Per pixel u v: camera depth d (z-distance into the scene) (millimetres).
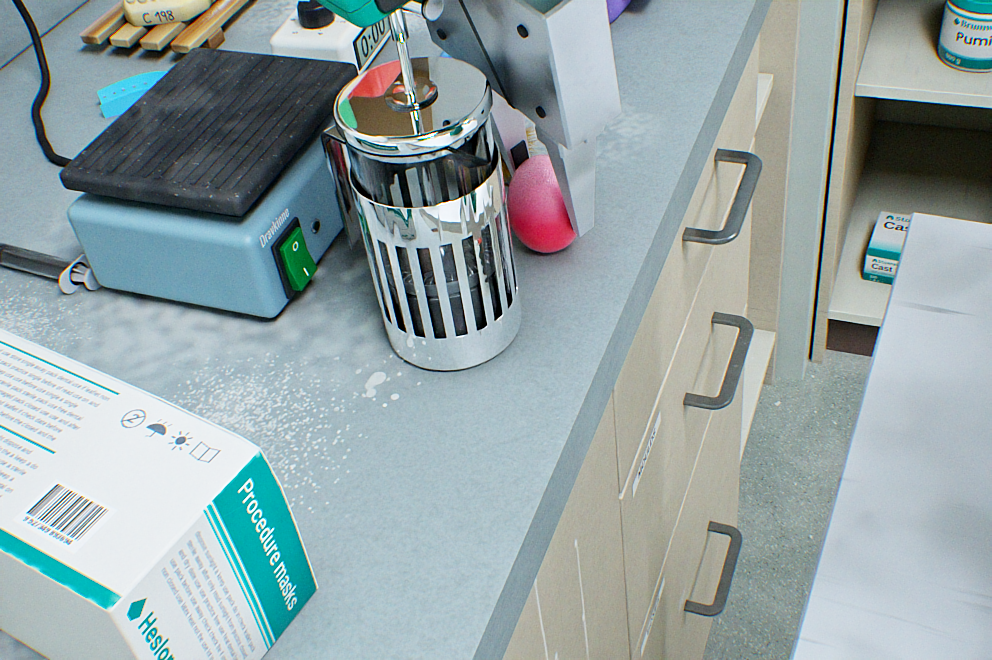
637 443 778
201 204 589
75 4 975
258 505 442
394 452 558
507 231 590
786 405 1747
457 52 567
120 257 638
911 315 600
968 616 466
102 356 636
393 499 536
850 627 468
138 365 627
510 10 482
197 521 414
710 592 1305
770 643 1449
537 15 464
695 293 895
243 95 656
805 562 1533
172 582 410
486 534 515
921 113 2046
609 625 789
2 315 674
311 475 553
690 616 1177
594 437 659
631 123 753
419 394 586
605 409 673
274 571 464
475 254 549
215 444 439
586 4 473
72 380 474
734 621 1478
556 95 500
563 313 621
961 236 643
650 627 950
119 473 432
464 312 567
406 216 525
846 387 1761
